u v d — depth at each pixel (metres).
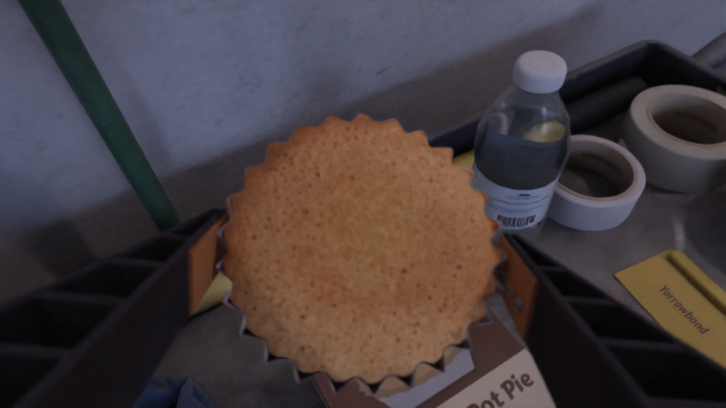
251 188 0.123
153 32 0.412
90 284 0.091
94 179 0.475
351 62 0.536
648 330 0.088
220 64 0.461
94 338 0.069
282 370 0.390
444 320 0.113
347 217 0.117
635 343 0.082
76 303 0.080
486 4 0.578
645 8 0.746
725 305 0.395
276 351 0.112
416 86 0.611
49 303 0.080
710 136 0.511
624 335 0.094
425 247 0.116
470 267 0.118
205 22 0.428
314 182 0.120
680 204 0.474
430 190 0.122
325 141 0.126
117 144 0.380
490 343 0.346
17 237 0.475
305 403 0.372
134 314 0.081
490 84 0.681
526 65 0.287
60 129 0.427
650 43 0.562
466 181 0.128
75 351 0.066
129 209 0.518
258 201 0.120
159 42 0.420
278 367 0.392
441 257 0.116
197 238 0.110
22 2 0.294
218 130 0.508
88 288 0.091
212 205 0.572
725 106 0.490
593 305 0.096
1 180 0.430
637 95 0.511
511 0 0.594
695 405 0.067
